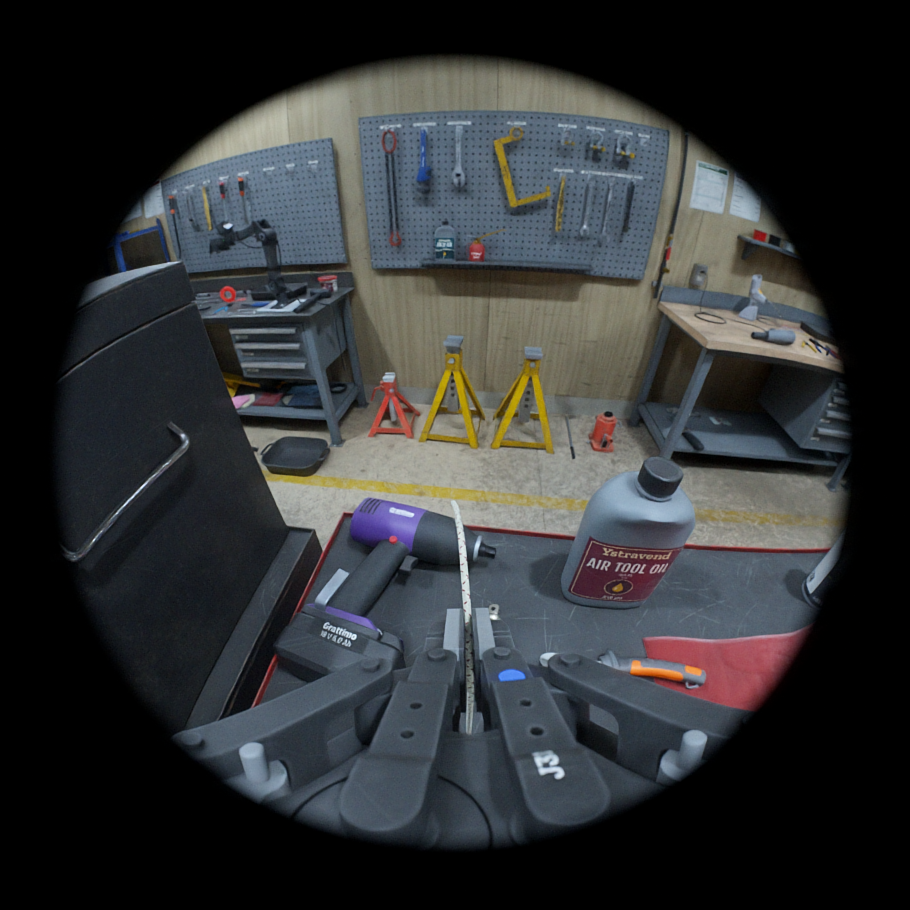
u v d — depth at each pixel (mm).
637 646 410
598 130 1557
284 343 1940
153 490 321
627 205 1764
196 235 2137
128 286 266
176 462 349
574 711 84
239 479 455
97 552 257
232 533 447
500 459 2246
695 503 1915
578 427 2536
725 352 1591
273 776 59
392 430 2435
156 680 312
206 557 400
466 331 2396
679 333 2185
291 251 2161
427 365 2593
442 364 2572
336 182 1890
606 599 436
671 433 1927
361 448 2346
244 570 474
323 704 76
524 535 558
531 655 408
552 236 1930
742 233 1743
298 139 1772
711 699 348
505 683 76
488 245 2010
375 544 499
